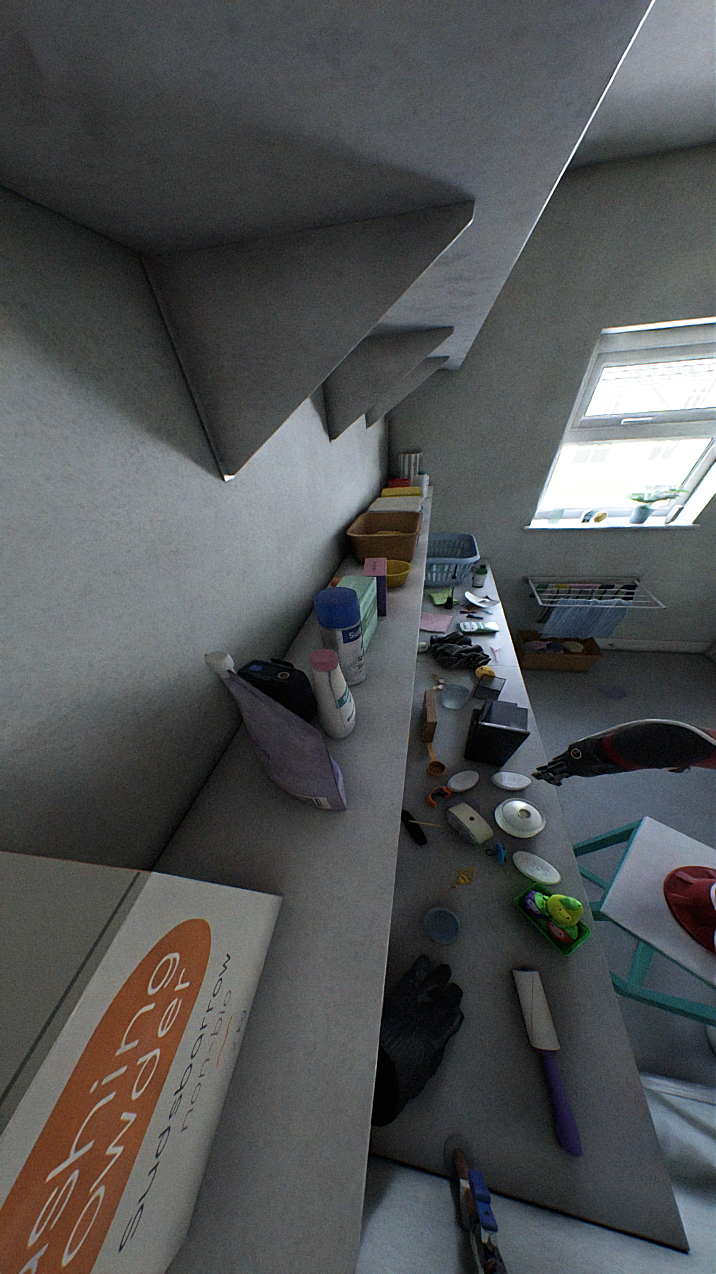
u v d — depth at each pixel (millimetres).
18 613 206
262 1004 257
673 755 498
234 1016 227
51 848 241
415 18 115
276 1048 239
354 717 456
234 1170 201
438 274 347
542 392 1459
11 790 212
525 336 1331
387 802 382
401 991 512
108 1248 130
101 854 282
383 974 267
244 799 396
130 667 292
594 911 740
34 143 152
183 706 366
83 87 129
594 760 583
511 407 1515
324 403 708
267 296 271
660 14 620
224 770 431
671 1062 998
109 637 269
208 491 370
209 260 260
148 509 293
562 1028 540
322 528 782
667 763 511
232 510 418
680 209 1059
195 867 339
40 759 227
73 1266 115
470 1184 369
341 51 124
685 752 489
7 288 185
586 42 127
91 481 242
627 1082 494
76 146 156
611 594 2023
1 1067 100
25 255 192
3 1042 104
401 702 509
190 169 176
